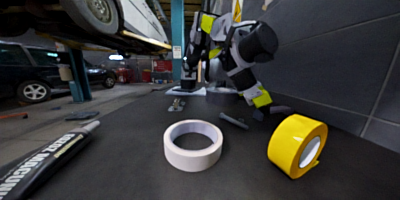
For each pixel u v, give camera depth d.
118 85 6.496
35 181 0.090
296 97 0.363
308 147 0.124
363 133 0.206
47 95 2.950
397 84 0.164
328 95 0.269
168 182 0.110
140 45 2.672
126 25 1.618
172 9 2.397
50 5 1.117
